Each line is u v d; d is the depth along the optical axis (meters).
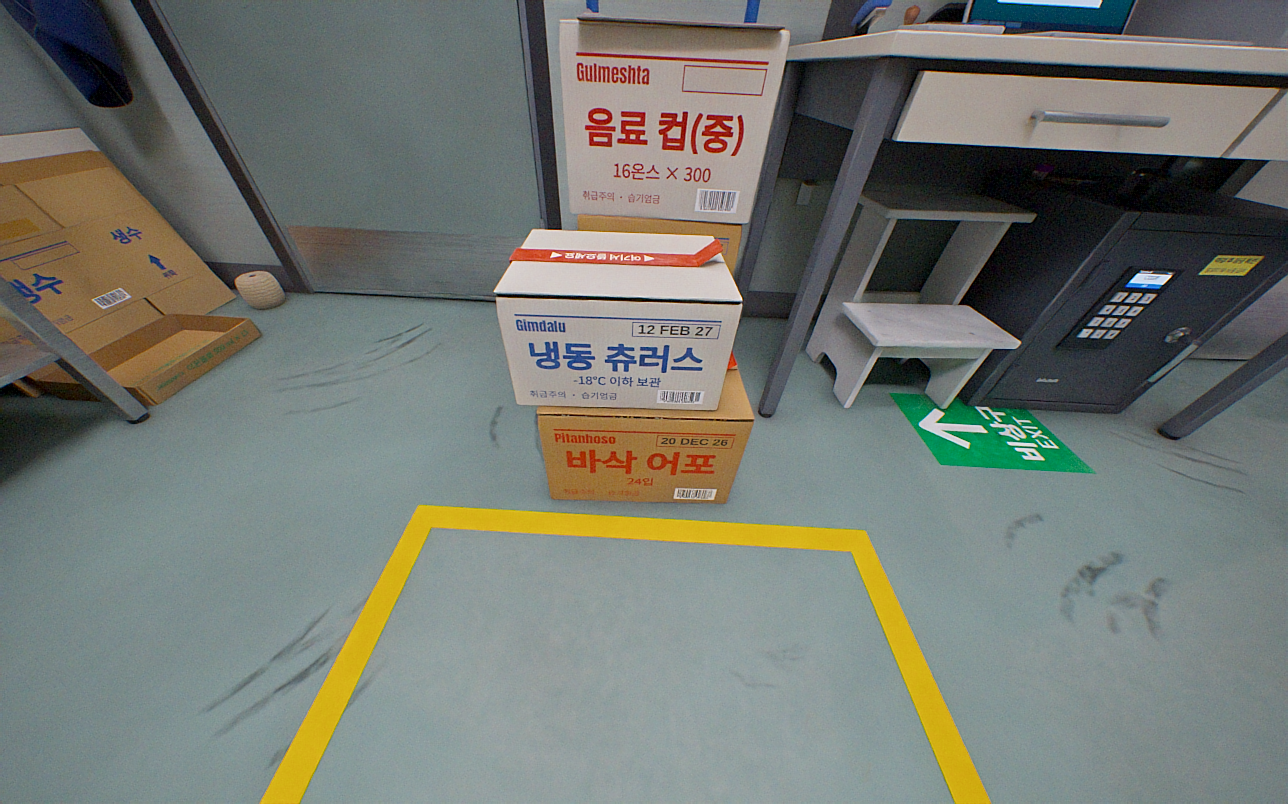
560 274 0.537
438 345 1.171
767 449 0.898
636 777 0.475
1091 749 0.512
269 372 1.042
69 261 0.990
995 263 0.981
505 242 1.241
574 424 0.630
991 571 0.694
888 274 1.260
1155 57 0.502
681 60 0.606
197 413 0.916
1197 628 0.633
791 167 1.046
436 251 1.270
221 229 1.252
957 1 0.851
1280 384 1.184
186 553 0.663
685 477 0.721
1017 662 0.586
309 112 1.034
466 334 1.223
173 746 0.481
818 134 0.995
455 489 0.782
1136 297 0.817
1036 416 1.025
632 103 0.645
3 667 0.534
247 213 1.215
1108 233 0.747
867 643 0.598
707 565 0.682
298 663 0.551
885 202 0.861
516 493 0.781
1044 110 0.546
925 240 1.186
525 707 0.523
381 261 1.300
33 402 0.923
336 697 0.523
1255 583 0.696
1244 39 0.646
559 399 0.612
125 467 0.792
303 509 0.735
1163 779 0.492
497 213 1.185
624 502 0.774
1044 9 0.734
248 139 1.082
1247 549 0.747
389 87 0.992
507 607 0.617
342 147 1.085
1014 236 0.935
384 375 1.051
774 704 0.536
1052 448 0.935
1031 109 0.546
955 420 0.999
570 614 0.613
